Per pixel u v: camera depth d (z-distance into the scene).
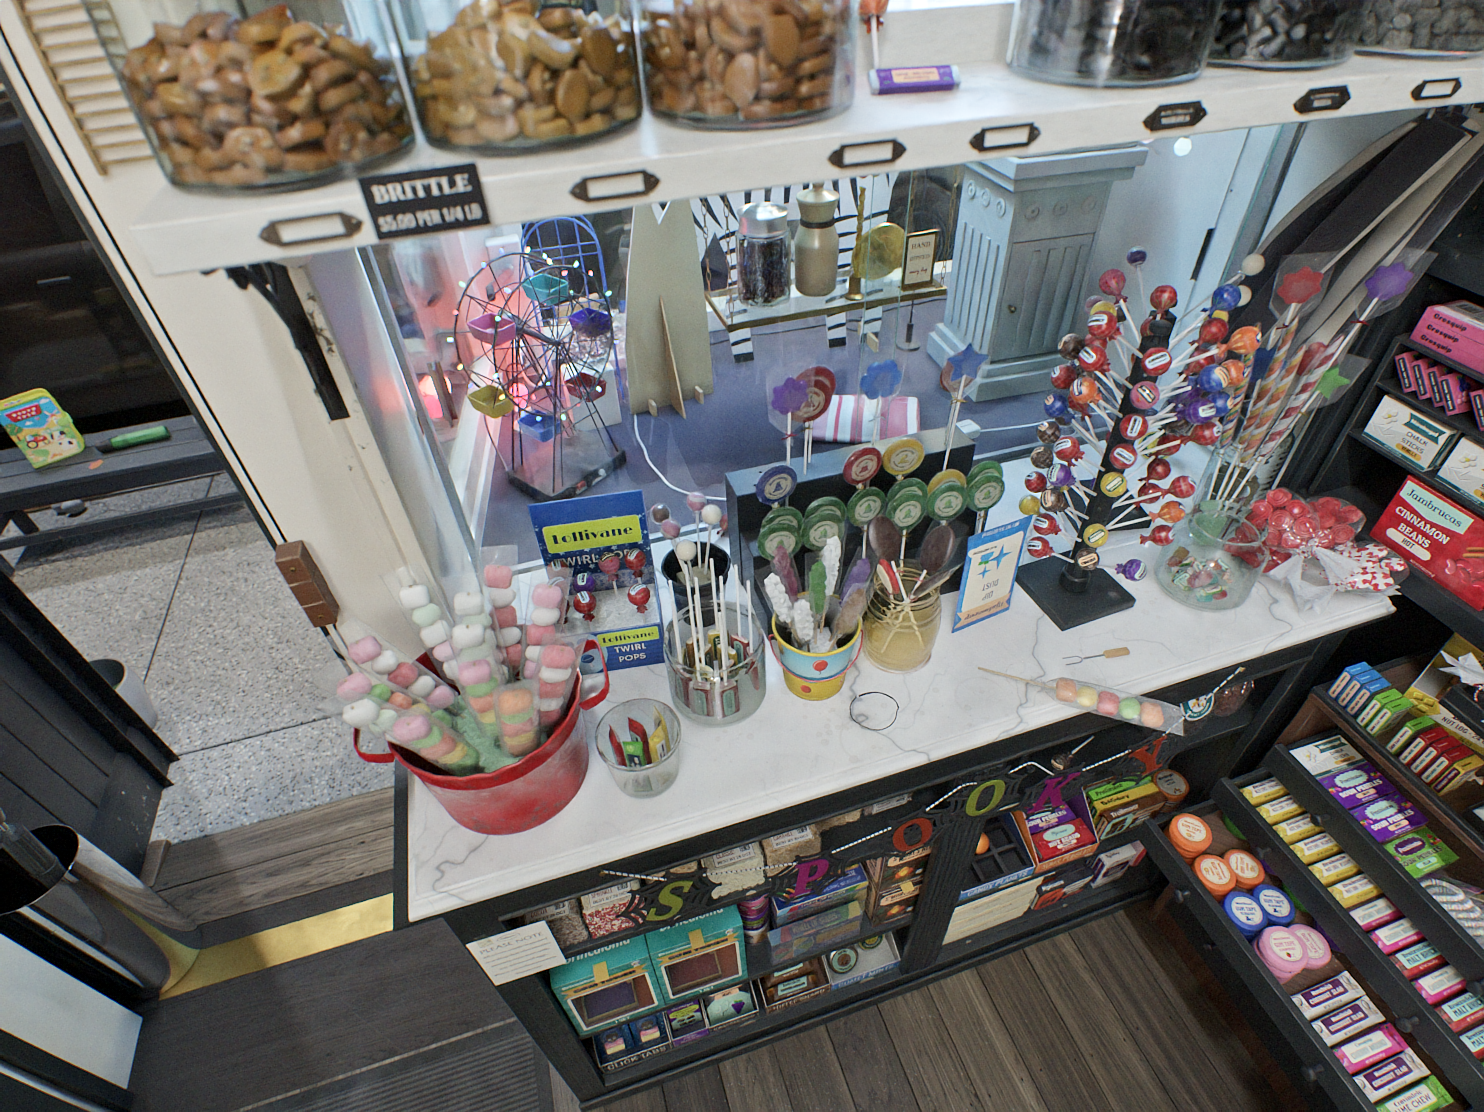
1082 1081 1.626
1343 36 0.648
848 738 1.019
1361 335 1.131
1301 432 1.316
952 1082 1.634
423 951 1.865
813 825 1.226
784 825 1.080
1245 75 0.646
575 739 0.914
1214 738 1.434
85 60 0.526
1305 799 1.290
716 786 0.972
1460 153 0.887
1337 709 1.234
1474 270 0.977
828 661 0.995
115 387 3.605
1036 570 1.217
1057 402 1.007
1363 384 1.168
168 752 2.266
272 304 0.619
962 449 1.193
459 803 0.869
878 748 1.006
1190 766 1.677
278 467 0.767
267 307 0.671
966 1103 1.605
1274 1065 1.582
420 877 0.894
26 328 3.338
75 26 0.513
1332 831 1.252
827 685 1.040
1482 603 1.075
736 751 1.010
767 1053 1.686
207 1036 1.735
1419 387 1.091
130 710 2.127
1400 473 1.325
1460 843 1.235
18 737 1.750
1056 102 0.589
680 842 0.952
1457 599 1.100
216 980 1.827
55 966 1.680
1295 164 1.213
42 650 1.890
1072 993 1.754
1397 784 1.318
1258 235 1.302
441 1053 1.698
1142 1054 1.658
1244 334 0.864
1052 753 1.410
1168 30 0.588
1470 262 0.979
